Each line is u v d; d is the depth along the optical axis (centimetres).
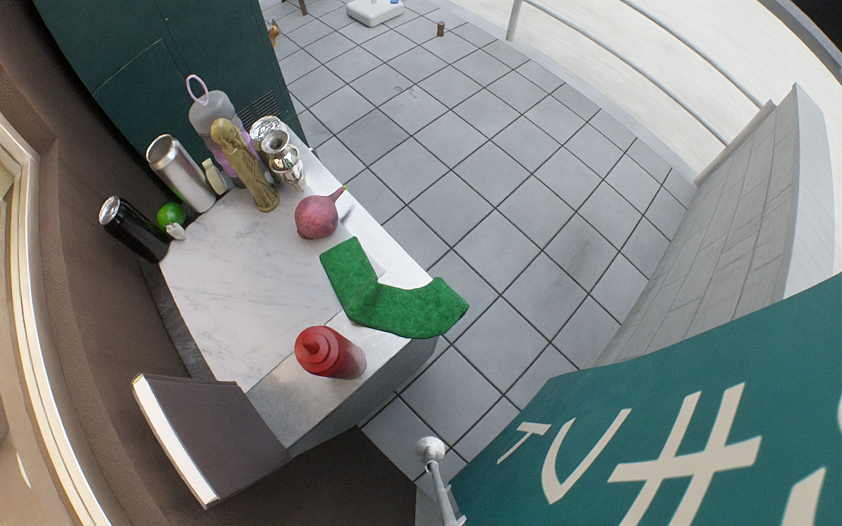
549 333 141.1
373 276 52.3
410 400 126.7
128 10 49.4
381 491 77.5
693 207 164.3
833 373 10.4
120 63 56.9
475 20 239.2
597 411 42.0
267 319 49.3
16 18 20.8
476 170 175.5
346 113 188.8
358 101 193.4
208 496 20.6
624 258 158.2
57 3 30.7
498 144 183.9
